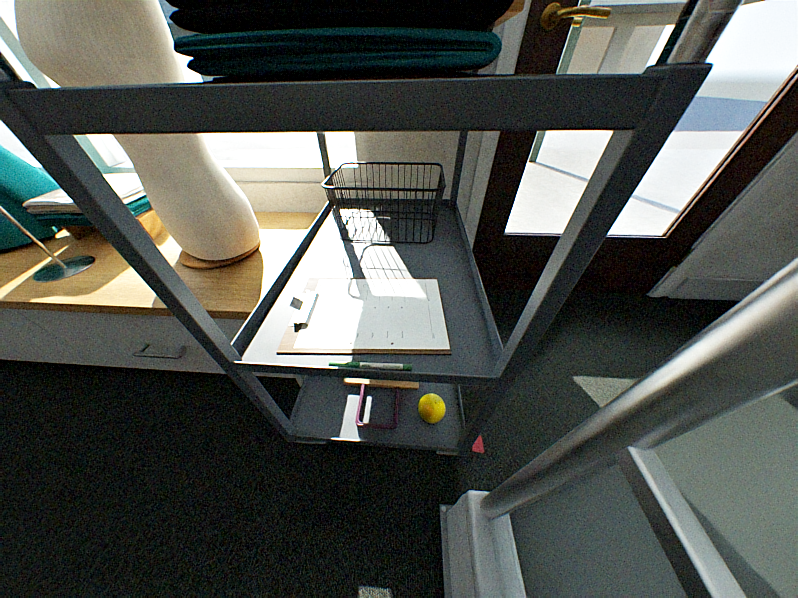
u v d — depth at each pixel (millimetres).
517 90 157
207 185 622
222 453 776
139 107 178
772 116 776
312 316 525
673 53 143
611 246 1116
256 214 1052
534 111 163
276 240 881
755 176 892
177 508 678
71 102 179
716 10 128
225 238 689
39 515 671
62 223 801
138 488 713
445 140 887
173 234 713
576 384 927
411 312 528
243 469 744
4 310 727
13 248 873
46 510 679
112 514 671
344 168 1005
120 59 443
